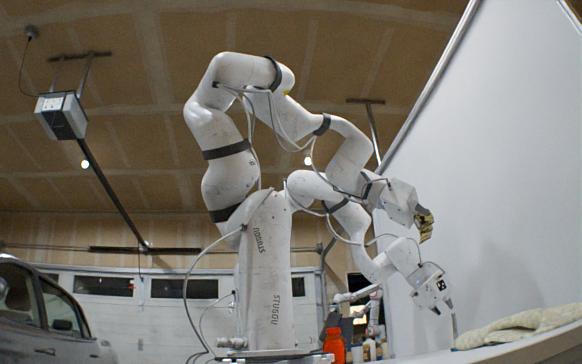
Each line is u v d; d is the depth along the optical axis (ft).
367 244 3.562
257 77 2.583
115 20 8.485
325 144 13.767
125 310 16.371
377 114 12.161
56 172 15.002
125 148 13.636
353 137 2.976
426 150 4.146
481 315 2.892
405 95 11.246
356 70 10.332
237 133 2.559
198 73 10.400
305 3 8.290
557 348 0.753
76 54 9.354
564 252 1.918
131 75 10.301
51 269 17.024
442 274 2.975
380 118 12.356
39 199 17.313
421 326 4.082
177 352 15.622
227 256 17.887
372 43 9.372
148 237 18.186
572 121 1.837
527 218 2.371
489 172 2.911
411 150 4.553
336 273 17.599
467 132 3.254
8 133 12.289
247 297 2.149
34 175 15.158
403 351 4.496
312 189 3.705
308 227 18.628
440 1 7.879
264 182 16.276
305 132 2.897
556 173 2.036
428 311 3.951
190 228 18.463
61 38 8.770
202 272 17.158
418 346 4.091
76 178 15.522
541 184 2.208
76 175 15.290
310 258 17.921
